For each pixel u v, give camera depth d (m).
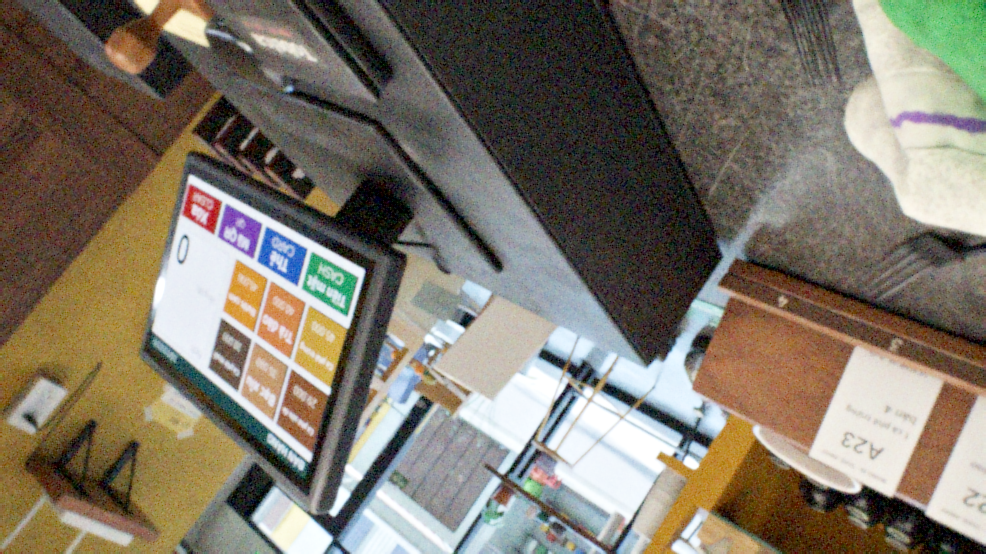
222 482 2.522
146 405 2.264
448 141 0.466
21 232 1.858
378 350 0.518
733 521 2.173
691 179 0.591
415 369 5.447
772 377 0.633
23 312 1.919
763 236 0.599
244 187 0.602
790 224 0.561
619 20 0.480
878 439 0.579
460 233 0.594
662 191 0.570
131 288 2.124
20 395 2.014
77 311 2.051
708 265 0.646
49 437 2.111
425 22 0.391
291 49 0.435
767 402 0.632
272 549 7.228
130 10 0.695
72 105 1.835
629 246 0.565
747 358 0.647
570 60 0.465
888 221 0.488
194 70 1.997
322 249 0.539
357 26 0.404
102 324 2.105
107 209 1.969
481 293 6.575
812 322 0.594
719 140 0.524
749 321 0.650
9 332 1.913
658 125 0.541
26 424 2.020
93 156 1.901
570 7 0.452
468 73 0.419
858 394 0.591
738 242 0.632
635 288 0.588
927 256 0.488
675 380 5.194
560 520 5.729
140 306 2.157
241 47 0.504
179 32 0.625
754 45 0.426
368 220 0.633
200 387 0.622
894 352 0.558
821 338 0.615
